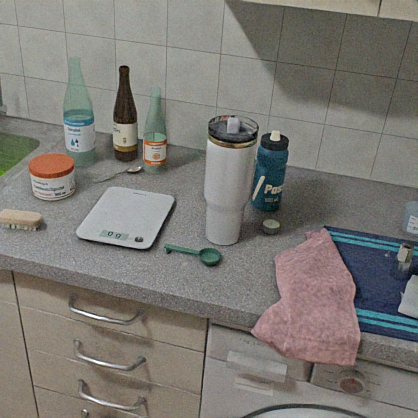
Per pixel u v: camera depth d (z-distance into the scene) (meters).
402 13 0.893
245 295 0.991
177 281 1.013
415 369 0.953
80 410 1.340
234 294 0.991
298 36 1.277
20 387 1.360
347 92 1.316
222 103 1.422
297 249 1.084
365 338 0.914
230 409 1.159
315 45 1.278
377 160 1.387
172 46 1.377
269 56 1.322
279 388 1.080
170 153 1.480
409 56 1.233
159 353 1.140
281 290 0.975
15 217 1.112
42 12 1.426
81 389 1.250
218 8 1.294
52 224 1.149
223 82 1.390
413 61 1.236
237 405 1.145
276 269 1.040
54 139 1.505
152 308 1.073
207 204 1.088
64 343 1.213
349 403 1.048
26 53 1.505
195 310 0.987
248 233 1.166
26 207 1.200
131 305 1.085
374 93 1.299
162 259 1.068
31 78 1.544
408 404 1.000
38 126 1.574
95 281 1.019
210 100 1.427
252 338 1.021
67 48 1.462
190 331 1.078
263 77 1.354
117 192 1.247
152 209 1.193
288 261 1.044
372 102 1.312
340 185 1.382
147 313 1.085
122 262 1.052
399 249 1.037
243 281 1.025
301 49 1.291
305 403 1.095
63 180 1.213
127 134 1.370
